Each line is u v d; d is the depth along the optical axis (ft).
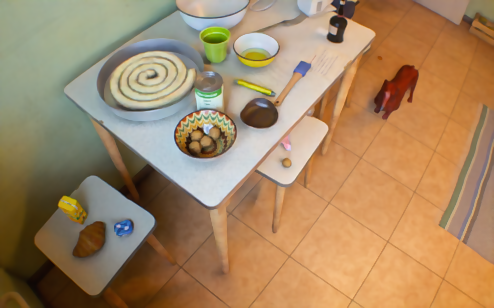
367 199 5.411
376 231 5.108
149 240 3.871
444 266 4.758
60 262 3.305
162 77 3.194
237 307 4.507
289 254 4.924
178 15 3.970
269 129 3.006
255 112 3.090
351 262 4.847
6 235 3.670
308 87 3.295
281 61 3.498
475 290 4.508
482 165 5.765
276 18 3.935
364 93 6.702
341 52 3.608
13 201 3.545
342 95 4.618
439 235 5.045
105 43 3.530
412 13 8.552
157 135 2.964
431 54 7.545
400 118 6.363
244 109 3.057
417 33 8.004
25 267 4.231
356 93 6.695
